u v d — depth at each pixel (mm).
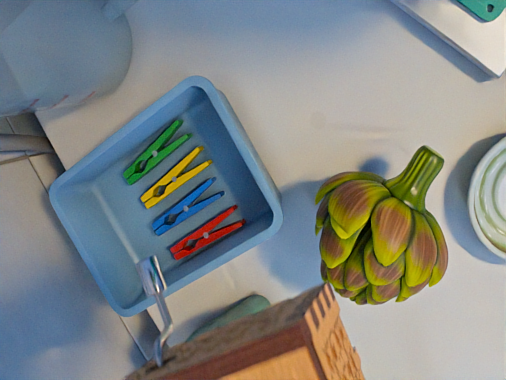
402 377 398
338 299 397
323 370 86
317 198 328
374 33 347
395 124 357
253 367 86
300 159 380
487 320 370
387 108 356
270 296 412
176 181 394
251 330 97
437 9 317
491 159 328
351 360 108
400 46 345
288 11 359
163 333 112
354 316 397
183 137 385
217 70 382
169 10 381
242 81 379
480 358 378
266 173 373
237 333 102
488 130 342
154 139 403
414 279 282
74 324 441
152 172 411
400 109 354
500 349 372
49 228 470
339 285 306
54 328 418
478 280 366
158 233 409
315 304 98
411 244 280
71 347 425
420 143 355
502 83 333
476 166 328
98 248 403
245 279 414
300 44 362
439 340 383
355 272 295
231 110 370
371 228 292
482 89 337
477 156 347
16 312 391
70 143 429
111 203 428
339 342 104
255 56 372
